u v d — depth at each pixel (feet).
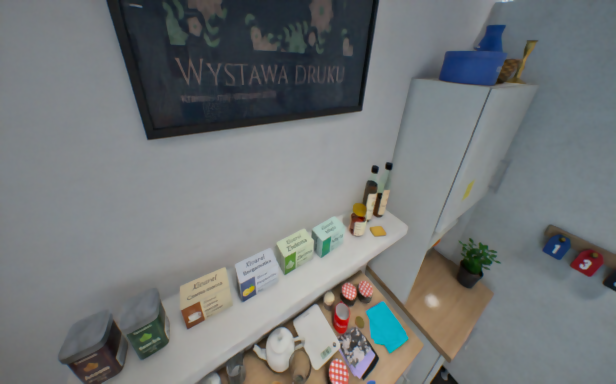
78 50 1.090
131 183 1.445
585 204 2.902
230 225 2.045
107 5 1.089
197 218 1.820
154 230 1.651
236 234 2.128
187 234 1.823
